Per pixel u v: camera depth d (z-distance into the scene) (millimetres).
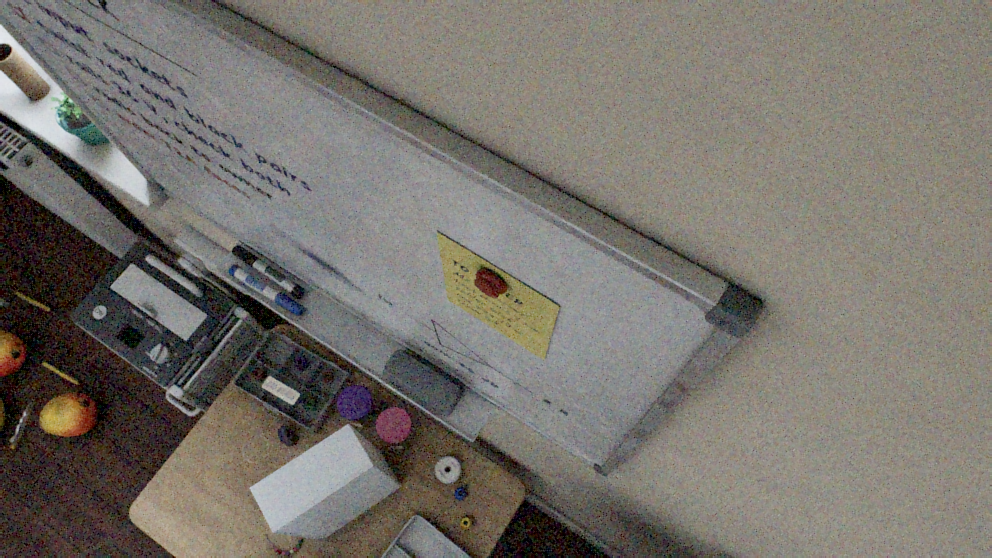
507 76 318
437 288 638
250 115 538
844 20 199
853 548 602
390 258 646
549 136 340
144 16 493
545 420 848
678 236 347
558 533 1822
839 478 488
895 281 280
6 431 1965
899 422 373
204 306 1525
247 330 1569
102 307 1527
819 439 452
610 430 702
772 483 583
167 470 1416
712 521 833
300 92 442
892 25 192
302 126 491
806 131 242
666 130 285
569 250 405
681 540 1067
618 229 366
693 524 913
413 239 558
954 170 219
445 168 410
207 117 611
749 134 259
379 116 397
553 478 1316
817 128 238
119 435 1951
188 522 1377
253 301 1830
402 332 913
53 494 1897
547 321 530
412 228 537
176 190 1019
